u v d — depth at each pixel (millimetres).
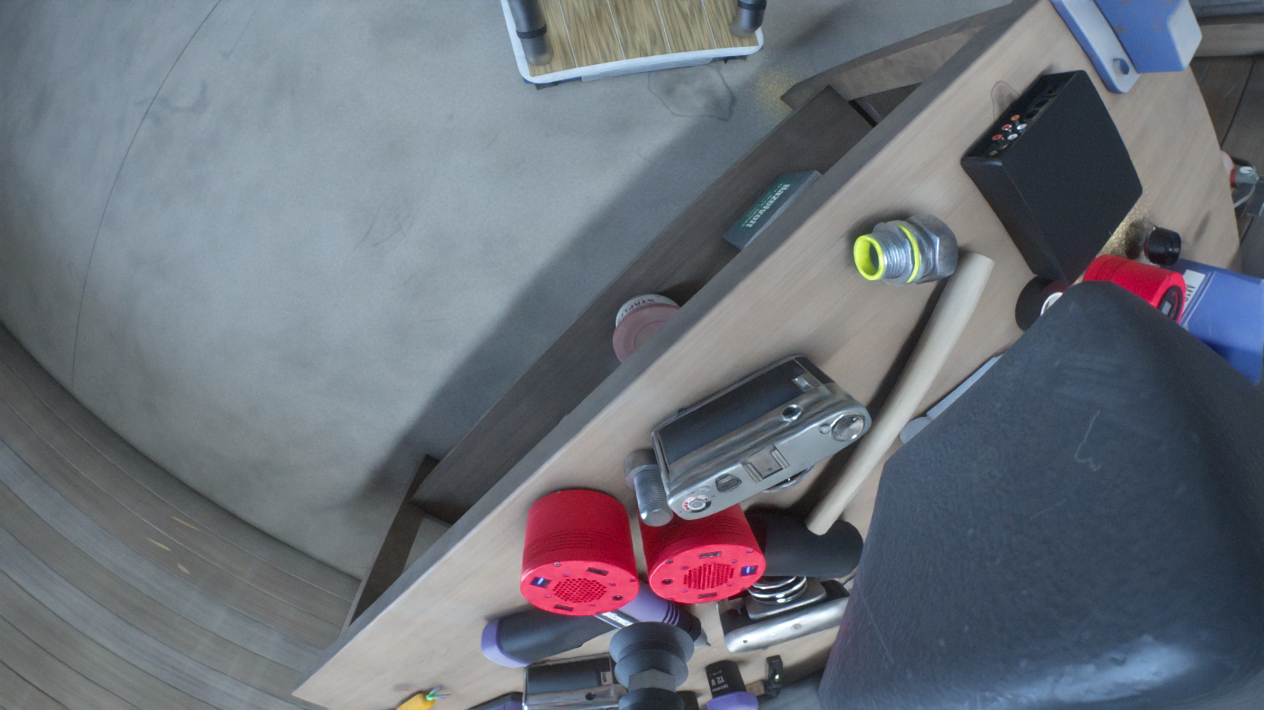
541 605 282
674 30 793
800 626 348
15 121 517
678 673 103
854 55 966
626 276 915
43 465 744
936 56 493
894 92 1019
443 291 1115
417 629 412
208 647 834
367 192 978
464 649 437
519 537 357
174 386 1092
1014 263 306
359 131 908
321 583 1395
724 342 303
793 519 356
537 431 1042
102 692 417
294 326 1089
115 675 497
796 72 979
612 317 948
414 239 1048
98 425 1056
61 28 439
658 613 362
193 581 985
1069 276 271
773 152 840
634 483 313
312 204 963
